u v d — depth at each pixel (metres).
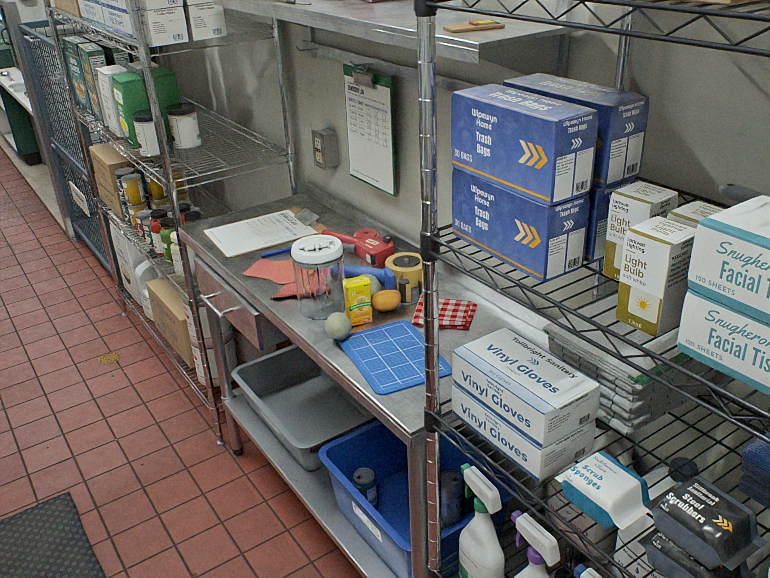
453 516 1.938
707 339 0.771
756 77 1.079
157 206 2.915
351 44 1.968
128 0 2.072
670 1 1.157
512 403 1.105
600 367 1.187
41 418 2.896
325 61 2.111
